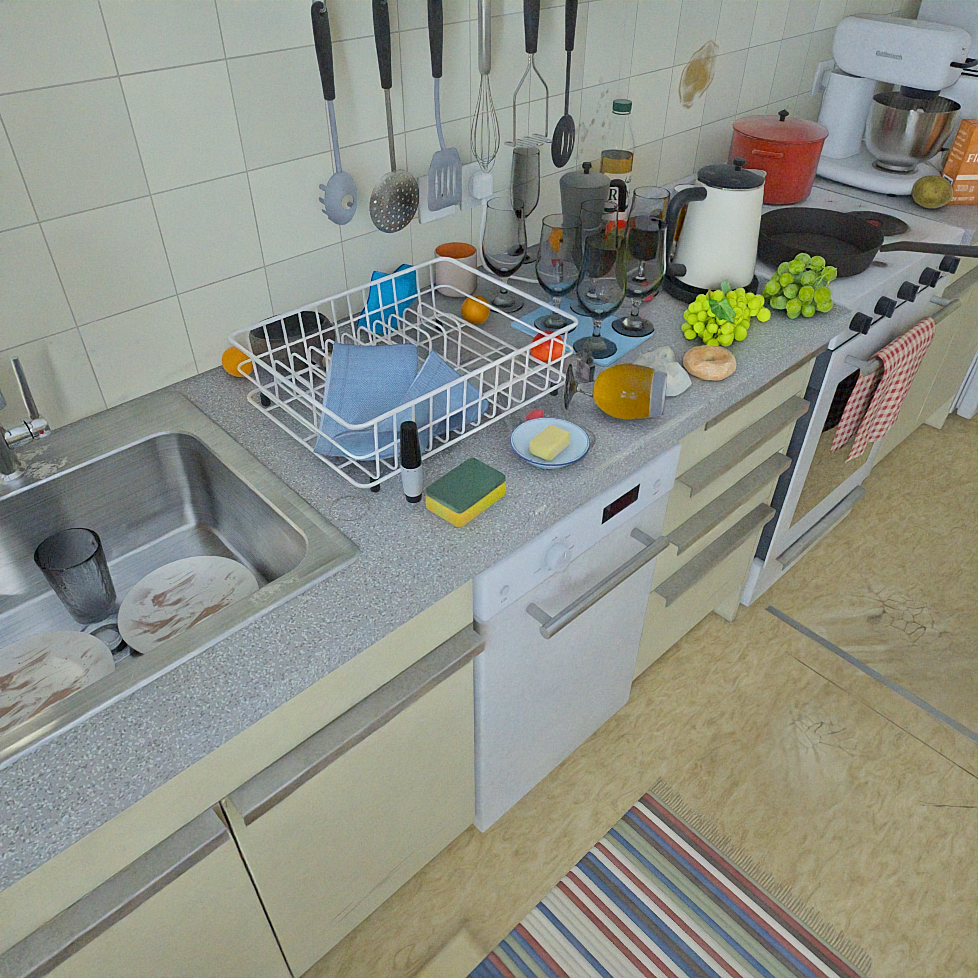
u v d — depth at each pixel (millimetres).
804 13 1988
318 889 1190
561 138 1504
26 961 787
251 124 1149
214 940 1054
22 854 691
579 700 1541
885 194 1962
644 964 1442
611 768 1750
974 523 2387
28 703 994
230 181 1167
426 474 1090
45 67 944
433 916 1507
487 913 1513
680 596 1699
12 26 903
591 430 1175
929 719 1856
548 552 1145
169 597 1133
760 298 1427
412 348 1135
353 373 1109
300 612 896
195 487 1215
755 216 1408
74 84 972
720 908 1518
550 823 1651
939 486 2522
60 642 1058
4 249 1005
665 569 1559
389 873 1340
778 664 1974
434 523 1014
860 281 1573
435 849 1428
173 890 937
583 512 1169
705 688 1916
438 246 1489
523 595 1172
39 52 933
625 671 1647
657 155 1848
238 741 889
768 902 1528
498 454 1127
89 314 1117
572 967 1437
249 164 1175
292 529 1012
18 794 724
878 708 1877
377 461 1019
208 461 1150
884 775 1744
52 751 758
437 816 1365
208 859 957
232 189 1175
